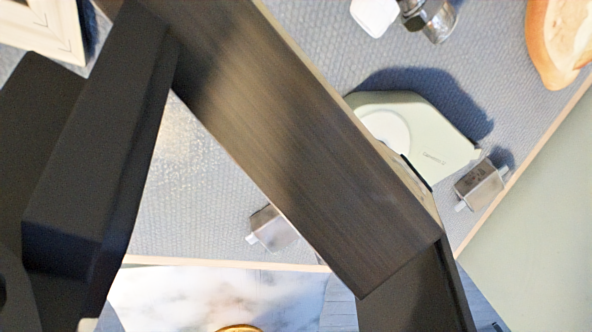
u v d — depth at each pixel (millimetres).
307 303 639
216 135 50
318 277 589
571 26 273
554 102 376
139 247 362
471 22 287
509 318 480
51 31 205
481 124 370
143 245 362
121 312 514
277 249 386
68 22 204
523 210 461
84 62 220
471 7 278
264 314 625
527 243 455
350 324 2342
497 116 368
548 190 429
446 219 475
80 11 208
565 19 269
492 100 351
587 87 375
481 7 281
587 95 387
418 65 302
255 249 413
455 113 350
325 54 273
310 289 608
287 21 250
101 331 1666
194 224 360
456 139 334
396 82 308
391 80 305
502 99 354
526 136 402
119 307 505
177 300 529
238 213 366
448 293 72
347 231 50
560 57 300
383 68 295
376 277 52
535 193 445
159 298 515
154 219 342
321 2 247
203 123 50
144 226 344
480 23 290
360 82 298
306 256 449
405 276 83
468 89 334
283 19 248
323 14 253
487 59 316
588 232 385
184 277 497
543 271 434
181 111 274
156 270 471
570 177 404
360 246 50
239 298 570
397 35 278
